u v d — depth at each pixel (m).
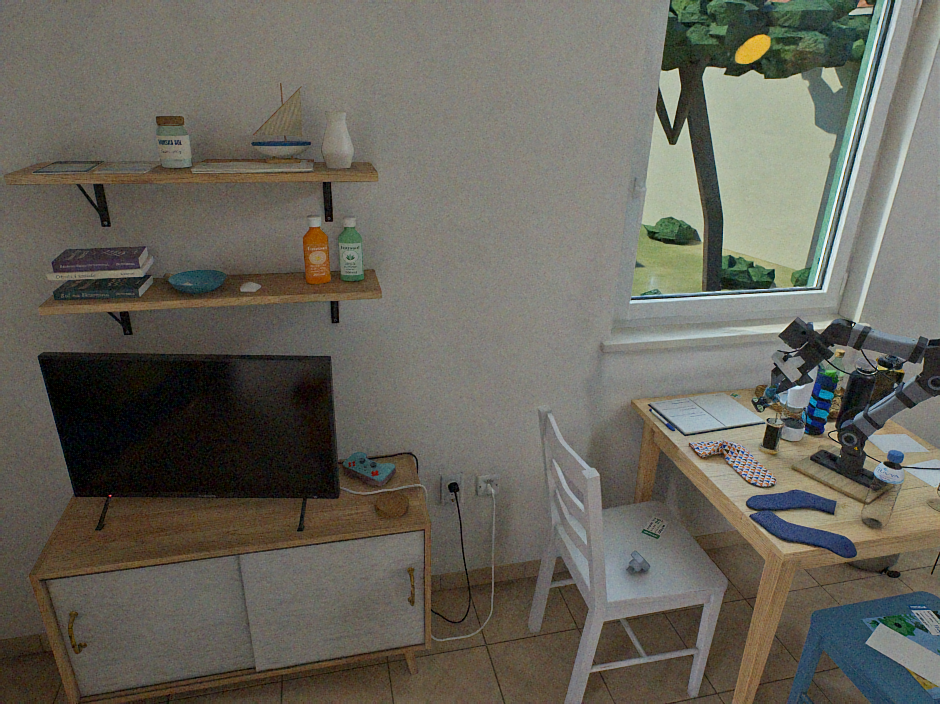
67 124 1.533
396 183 1.767
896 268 2.292
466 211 1.844
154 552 1.644
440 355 2.007
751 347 2.280
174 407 1.663
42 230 1.610
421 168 1.767
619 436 2.300
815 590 2.434
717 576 1.842
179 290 1.588
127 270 1.532
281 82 1.604
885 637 1.652
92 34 1.475
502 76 1.721
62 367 1.610
